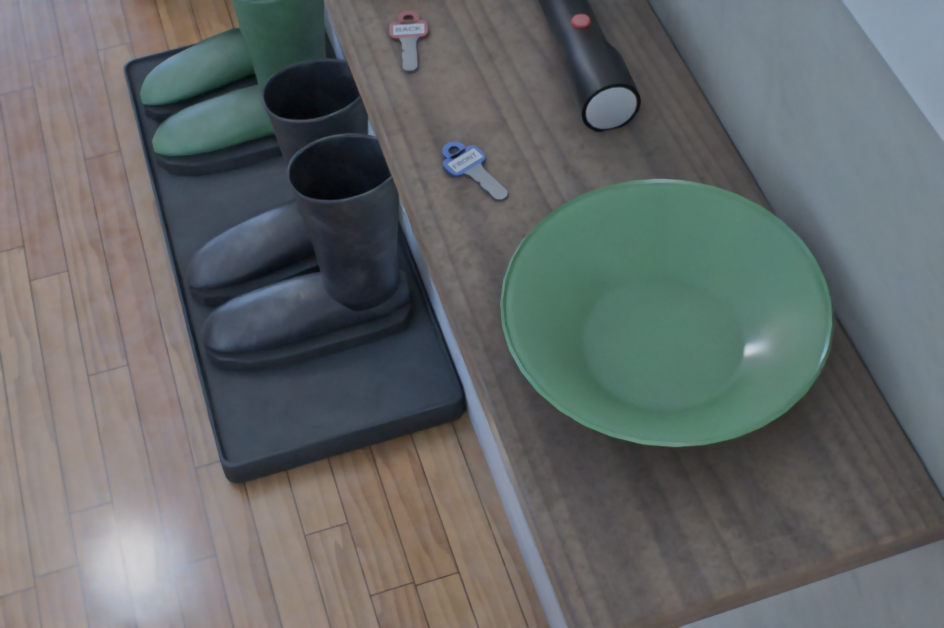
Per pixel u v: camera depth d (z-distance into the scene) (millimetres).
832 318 671
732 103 778
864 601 781
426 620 1772
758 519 650
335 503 1876
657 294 723
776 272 702
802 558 637
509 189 775
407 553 1828
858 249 673
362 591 1799
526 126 803
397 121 809
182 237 2113
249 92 2162
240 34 2238
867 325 686
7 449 1946
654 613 625
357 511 1868
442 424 1942
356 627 1770
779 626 937
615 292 725
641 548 644
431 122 808
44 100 2349
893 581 735
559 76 826
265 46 2041
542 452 676
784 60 698
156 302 2087
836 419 680
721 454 671
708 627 1107
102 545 1852
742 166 779
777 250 704
